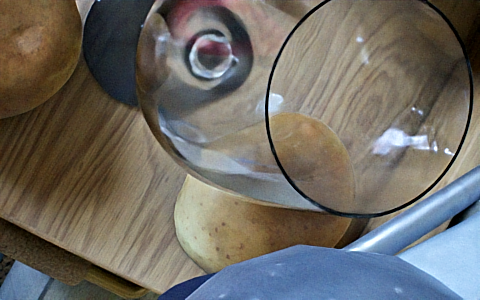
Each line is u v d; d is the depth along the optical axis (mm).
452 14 455
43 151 392
